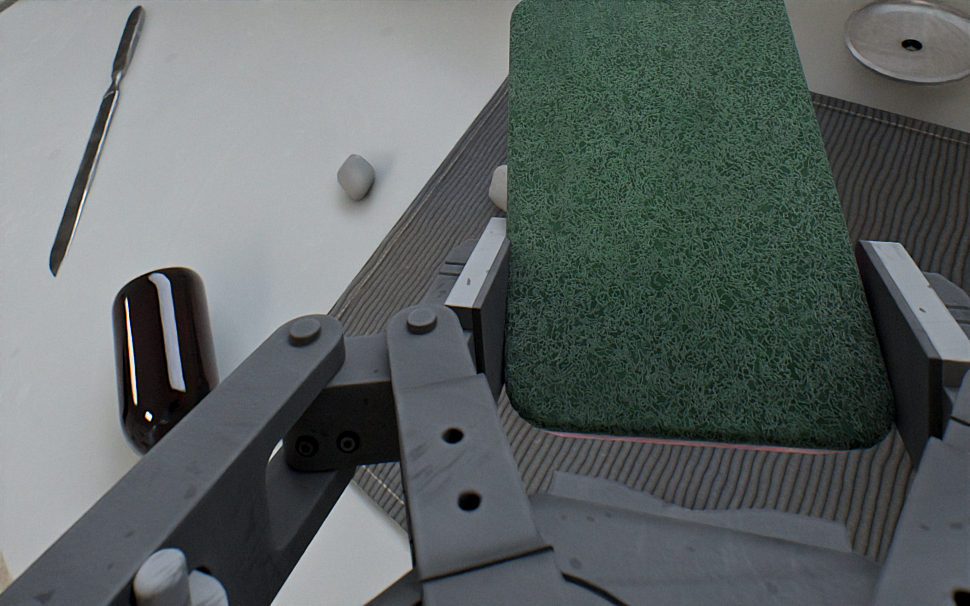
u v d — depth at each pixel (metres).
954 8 0.372
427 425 0.078
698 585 0.063
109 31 0.688
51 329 0.420
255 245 0.422
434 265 0.370
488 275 0.121
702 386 0.112
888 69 0.360
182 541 0.074
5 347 0.420
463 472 0.071
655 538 0.068
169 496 0.077
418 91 0.484
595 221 0.132
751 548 0.066
